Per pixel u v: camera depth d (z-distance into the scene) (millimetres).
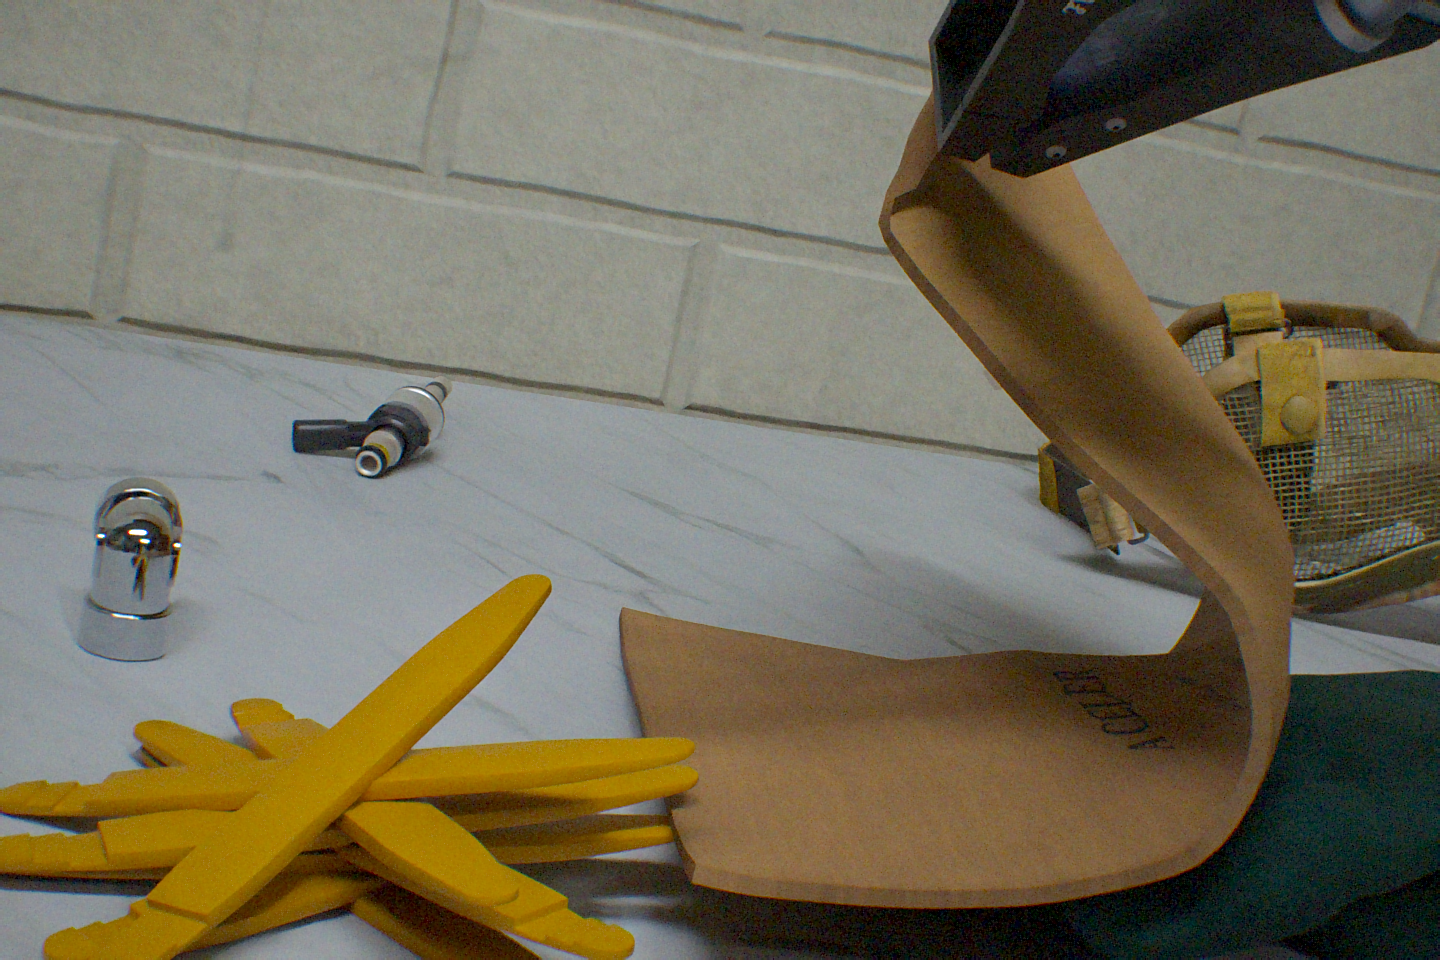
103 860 362
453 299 829
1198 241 908
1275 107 902
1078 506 804
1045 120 414
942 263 436
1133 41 408
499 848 388
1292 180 913
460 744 466
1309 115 907
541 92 817
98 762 417
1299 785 429
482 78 810
